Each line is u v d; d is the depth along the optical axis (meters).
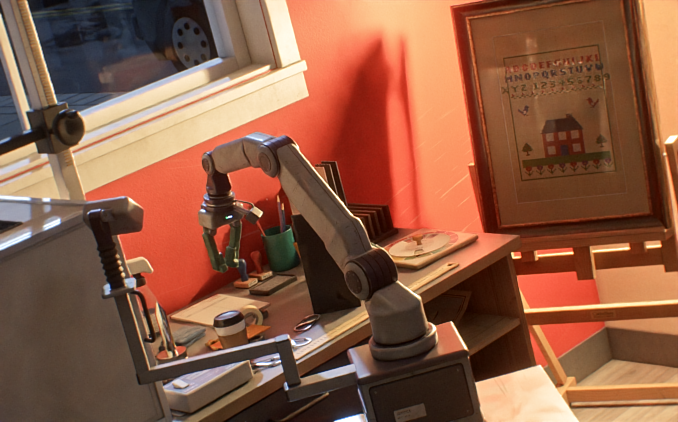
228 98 3.863
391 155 4.283
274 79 3.959
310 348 3.324
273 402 3.245
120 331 3.041
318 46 4.093
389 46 4.264
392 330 2.833
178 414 3.154
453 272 3.583
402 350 2.829
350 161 4.183
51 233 2.923
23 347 2.898
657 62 4.426
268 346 2.824
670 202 4.069
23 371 2.901
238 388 3.219
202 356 2.840
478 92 4.200
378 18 4.233
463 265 3.612
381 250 2.890
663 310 4.197
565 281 4.793
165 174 3.782
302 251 3.487
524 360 3.824
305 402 3.303
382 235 3.943
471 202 4.502
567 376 4.805
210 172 3.198
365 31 4.203
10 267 2.875
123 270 3.034
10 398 2.884
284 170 2.965
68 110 3.152
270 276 3.876
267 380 3.222
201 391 3.154
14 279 2.881
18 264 2.886
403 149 4.313
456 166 4.455
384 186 4.269
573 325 4.825
